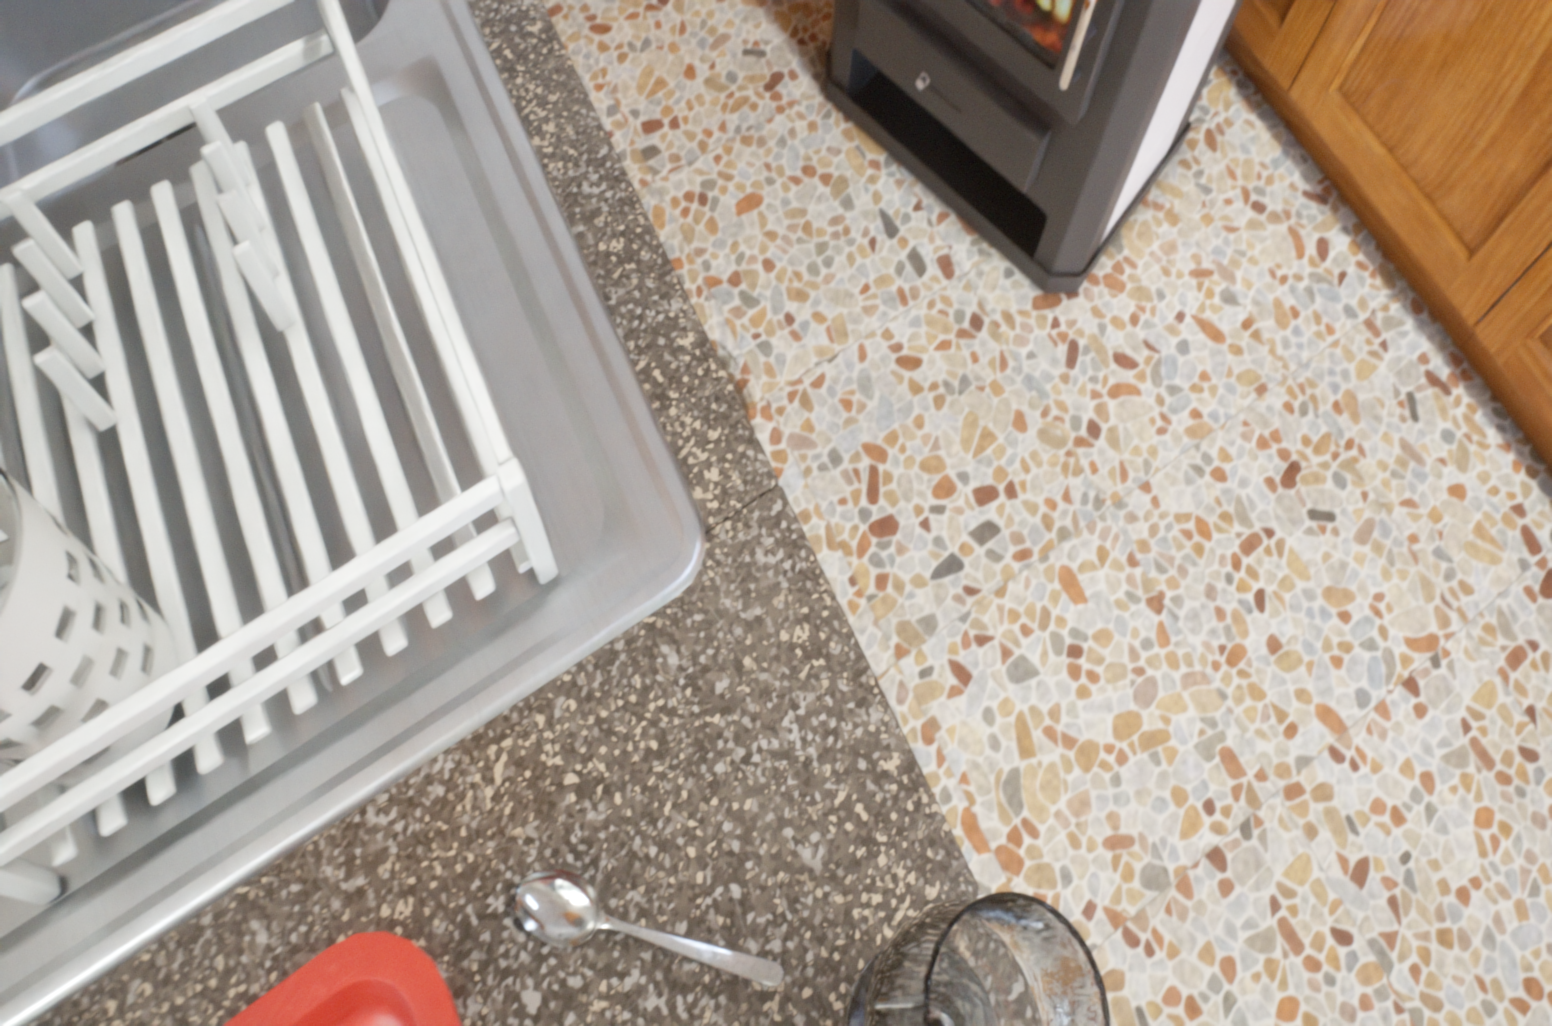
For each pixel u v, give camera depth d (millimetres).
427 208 648
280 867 500
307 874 499
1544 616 1508
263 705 511
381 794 513
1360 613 1508
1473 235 1520
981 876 1371
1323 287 1717
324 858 501
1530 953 1335
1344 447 1608
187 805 514
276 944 487
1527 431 1609
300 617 447
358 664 517
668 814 511
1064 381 1647
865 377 1646
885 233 1748
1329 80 1650
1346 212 1775
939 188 1757
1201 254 1739
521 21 701
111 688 456
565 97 677
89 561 457
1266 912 1355
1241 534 1553
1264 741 1438
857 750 523
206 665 435
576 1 1937
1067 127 1472
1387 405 1636
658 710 530
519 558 538
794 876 501
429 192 653
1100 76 1377
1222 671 1475
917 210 1766
